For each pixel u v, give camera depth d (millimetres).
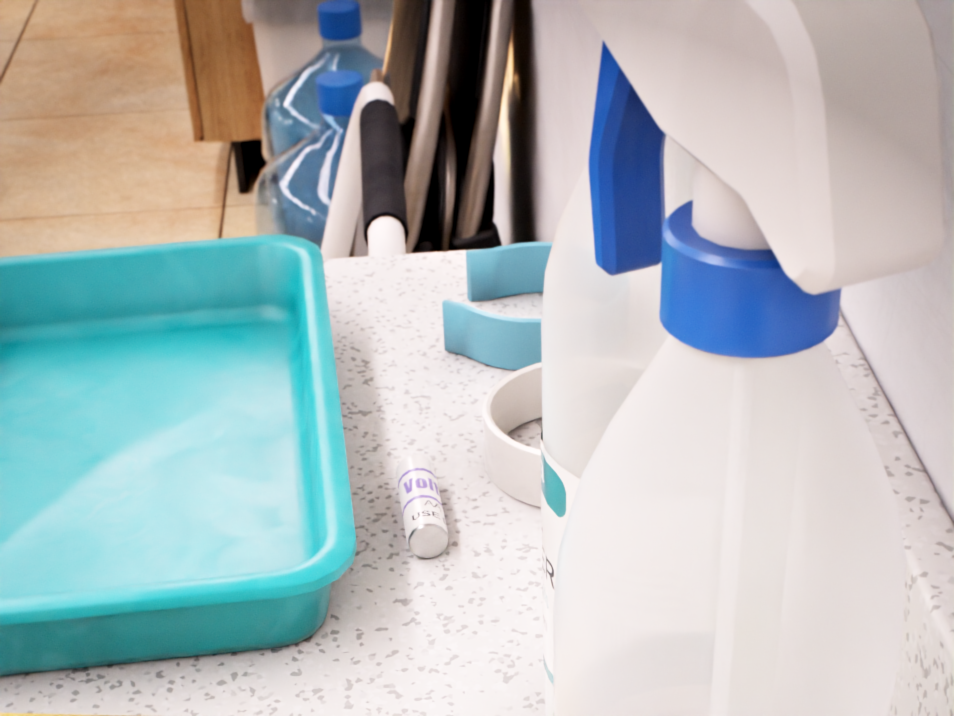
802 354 281
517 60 1636
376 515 608
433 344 711
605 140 303
